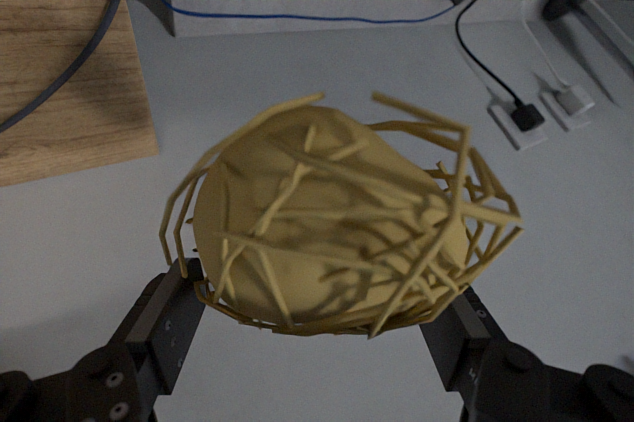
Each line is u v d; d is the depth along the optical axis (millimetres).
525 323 350
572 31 752
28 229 236
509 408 59
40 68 172
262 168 56
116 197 266
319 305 64
